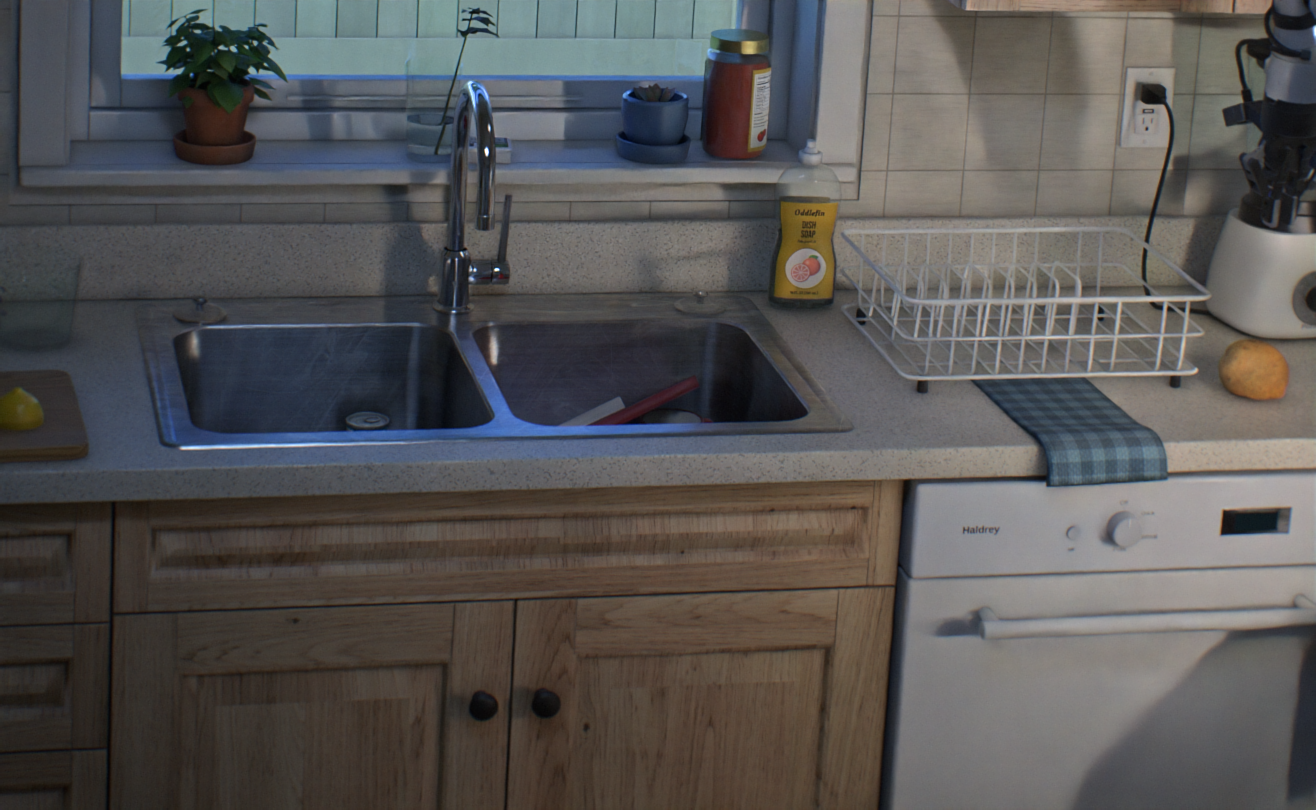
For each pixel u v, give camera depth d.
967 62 4.188
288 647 3.525
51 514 3.427
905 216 4.219
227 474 3.430
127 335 3.851
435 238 4.063
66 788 3.508
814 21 4.143
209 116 3.975
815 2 4.139
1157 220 4.291
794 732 3.697
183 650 3.498
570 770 3.642
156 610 3.480
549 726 3.621
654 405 3.920
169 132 4.085
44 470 3.385
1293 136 3.721
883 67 4.162
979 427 3.697
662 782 3.671
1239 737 3.810
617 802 3.664
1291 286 4.073
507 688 3.597
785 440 3.614
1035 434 3.663
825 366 3.888
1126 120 4.255
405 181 4.022
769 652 3.671
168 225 3.981
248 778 3.552
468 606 3.563
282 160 4.026
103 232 3.962
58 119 3.921
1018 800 3.761
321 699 3.551
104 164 3.962
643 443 3.577
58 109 3.918
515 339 3.990
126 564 3.459
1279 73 3.708
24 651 3.456
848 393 3.791
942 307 3.937
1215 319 4.178
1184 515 3.717
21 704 3.478
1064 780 3.769
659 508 3.588
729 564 3.625
